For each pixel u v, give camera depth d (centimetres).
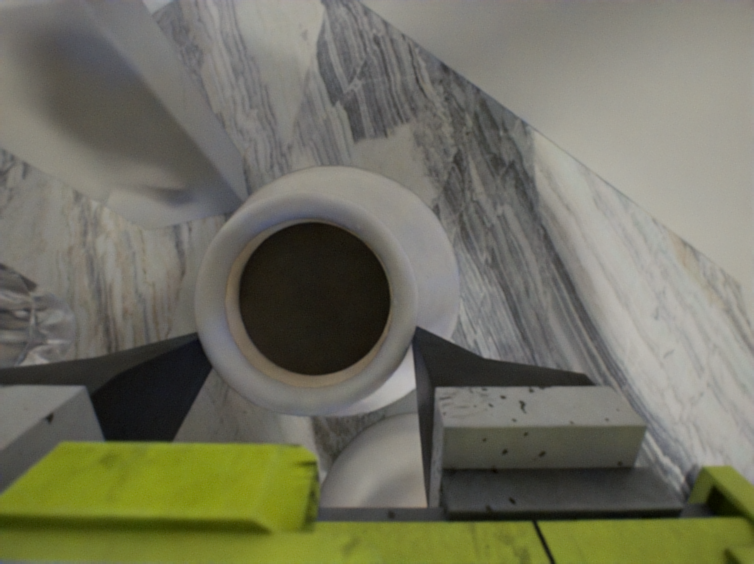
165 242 32.3
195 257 32.1
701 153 27.7
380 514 5.9
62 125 18.8
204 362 11.6
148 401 8.8
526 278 33.1
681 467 29.3
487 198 35.1
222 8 40.0
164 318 30.5
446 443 6.0
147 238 32.4
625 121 30.1
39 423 6.0
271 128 36.1
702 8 21.3
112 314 30.4
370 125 36.7
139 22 18.3
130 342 29.9
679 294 33.4
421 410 9.5
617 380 31.0
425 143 36.5
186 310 30.8
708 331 32.5
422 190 35.0
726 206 29.4
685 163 29.2
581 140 34.6
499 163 36.3
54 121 18.4
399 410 29.5
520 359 31.1
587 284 33.2
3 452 5.4
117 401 7.8
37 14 13.5
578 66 29.3
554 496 5.7
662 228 35.2
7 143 18.9
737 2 20.1
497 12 30.7
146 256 31.9
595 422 6.0
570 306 32.6
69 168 22.0
